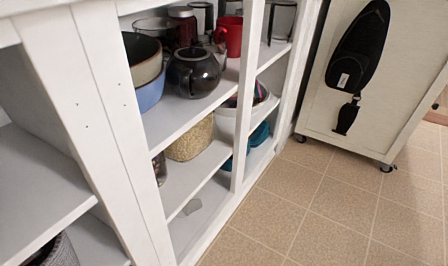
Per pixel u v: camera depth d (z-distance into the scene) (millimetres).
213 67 516
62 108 244
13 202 340
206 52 527
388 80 931
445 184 1116
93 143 292
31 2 176
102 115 288
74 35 227
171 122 489
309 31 843
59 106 241
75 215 339
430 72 850
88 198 348
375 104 1005
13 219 321
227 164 936
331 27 922
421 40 814
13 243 296
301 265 834
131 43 534
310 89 1105
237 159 774
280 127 1100
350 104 1045
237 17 725
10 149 421
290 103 1041
